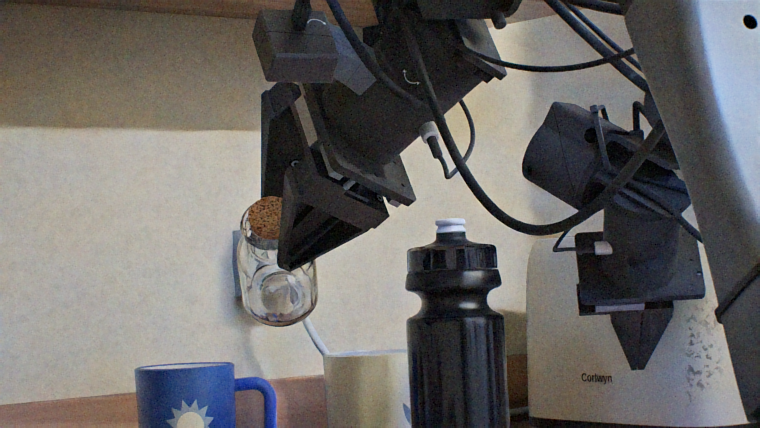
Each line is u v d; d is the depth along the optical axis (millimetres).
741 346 638
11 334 1389
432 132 1027
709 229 660
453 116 1736
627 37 1924
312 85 1051
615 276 1358
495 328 1220
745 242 635
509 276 1775
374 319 1649
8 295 1389
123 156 1472
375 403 1356
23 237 1402
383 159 1046
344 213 1049
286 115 1070
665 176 1305
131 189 1475
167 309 1492
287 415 1553
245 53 1566
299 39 981
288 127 1078
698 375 1445
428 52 1001
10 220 1395
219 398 1295
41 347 1407
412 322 1226
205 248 1523
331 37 990
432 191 1710
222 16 1543
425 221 1701
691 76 671
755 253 630
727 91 666
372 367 1356
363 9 1544
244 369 1543
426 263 1218
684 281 1364
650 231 1301
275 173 1108
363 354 1432
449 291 1214
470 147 1035
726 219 646
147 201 1485
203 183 1526
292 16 988
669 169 1316
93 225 1447
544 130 1342
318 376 1580
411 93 1014
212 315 1523
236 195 1549
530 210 1802
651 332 1402
